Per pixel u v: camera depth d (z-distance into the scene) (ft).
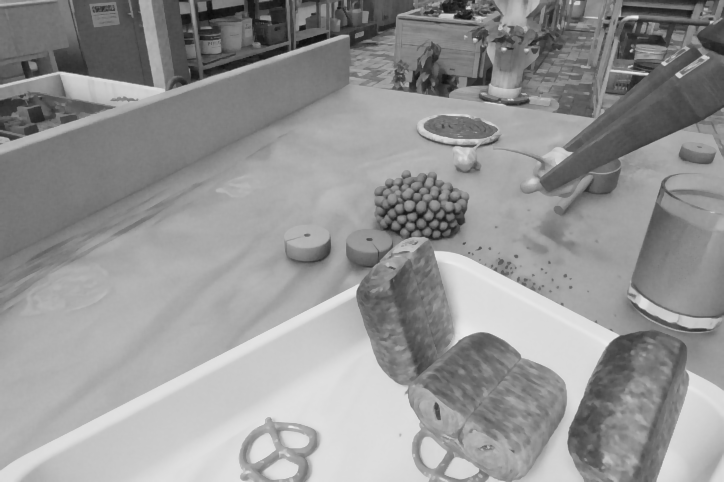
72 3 9.734
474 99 9.170
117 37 10.843
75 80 4.599
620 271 1.686
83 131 1.804
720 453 0.928
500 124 2.985
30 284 1.534
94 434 0.899
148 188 2.121
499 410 0.986
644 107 0.977
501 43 8.193
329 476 1.016
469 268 1.373
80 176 1.835
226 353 1.071
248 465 1.007
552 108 8.820
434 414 0.986
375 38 21.463
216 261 1.669
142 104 2.023
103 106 4.001
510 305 1.292
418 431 1.099
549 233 1.886
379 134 2.775
